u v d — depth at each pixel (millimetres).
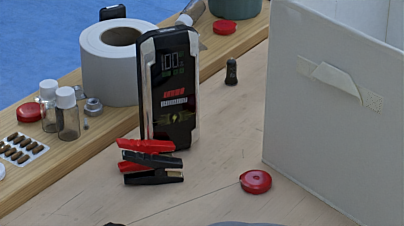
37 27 3108
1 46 2956
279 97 1258
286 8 1189
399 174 1106
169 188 1264
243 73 1606
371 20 1422
